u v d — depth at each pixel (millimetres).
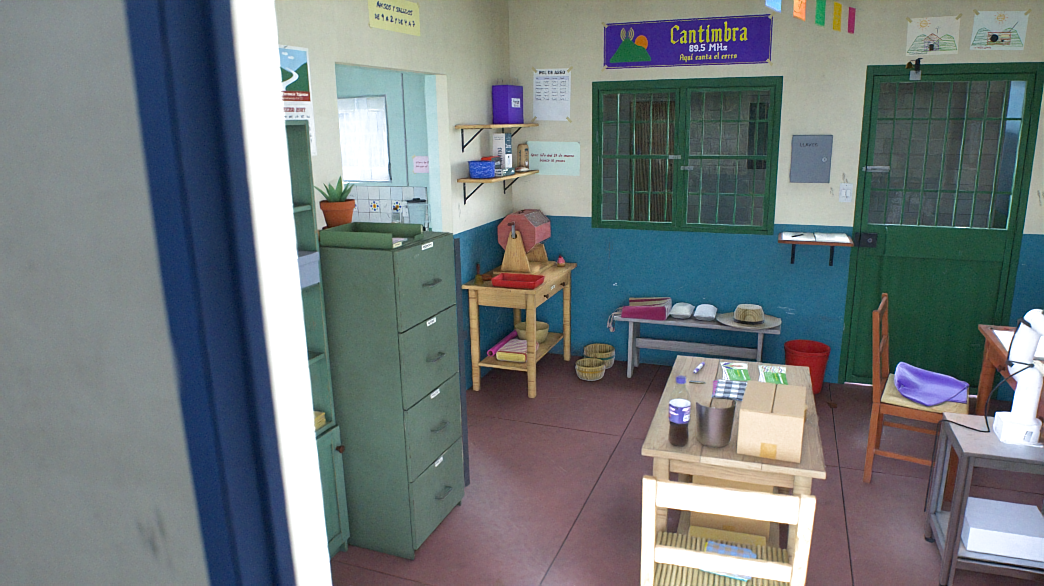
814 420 2382
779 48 4274
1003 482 3300
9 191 684
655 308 4624
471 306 4483
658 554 1800
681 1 4418
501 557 2838
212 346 635
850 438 3818
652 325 4998
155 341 653
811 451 2160
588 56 4718
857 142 4237
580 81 4778
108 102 604
